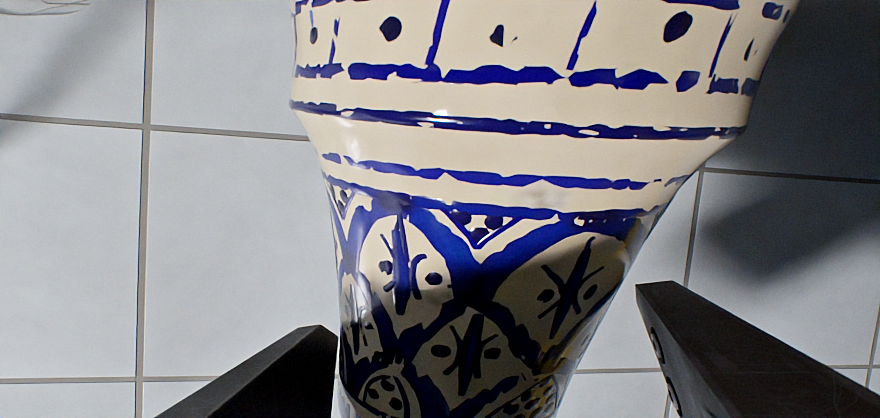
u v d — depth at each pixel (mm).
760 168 298
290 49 239
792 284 312
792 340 317
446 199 74
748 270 304
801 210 307
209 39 232
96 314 236
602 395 295
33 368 233
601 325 289
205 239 242
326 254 254
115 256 235
